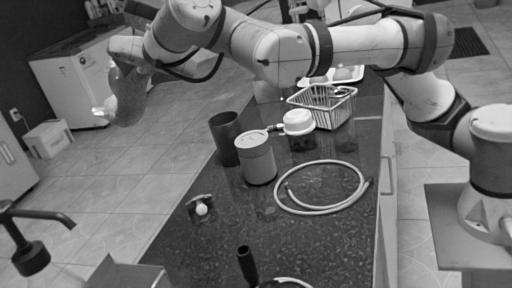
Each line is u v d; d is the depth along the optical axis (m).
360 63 0.492
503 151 0.584
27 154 4.052
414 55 0.499
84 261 2.388
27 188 3.270
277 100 1.380
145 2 0.608
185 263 0.790
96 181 3.259
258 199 0.916
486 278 0.701
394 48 0.488
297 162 1.012
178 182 2.926
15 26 4.023
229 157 1.055
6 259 2.603
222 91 4.408
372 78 1.359
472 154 0.629
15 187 3.173
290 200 0.884
